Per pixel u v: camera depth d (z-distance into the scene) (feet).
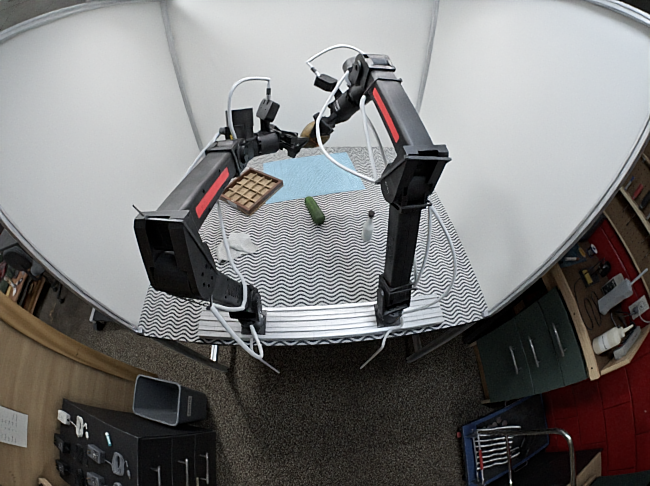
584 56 0.538
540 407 2.649
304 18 2.258
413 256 1.500
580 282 1.845
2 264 3.325
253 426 3.399
